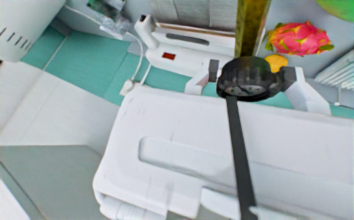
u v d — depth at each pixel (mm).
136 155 86
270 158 76
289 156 76
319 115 84
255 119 87
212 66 123
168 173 79
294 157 75
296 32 293
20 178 318
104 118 673
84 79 798
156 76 668
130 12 543
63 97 801
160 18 452
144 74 692
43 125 769
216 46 388
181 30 437
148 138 93
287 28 307
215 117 91
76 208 304
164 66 553
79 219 283
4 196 278
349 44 318
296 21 319
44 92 863
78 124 704
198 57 467
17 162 361
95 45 876
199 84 121
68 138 691
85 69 825
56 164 419
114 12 467
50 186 332
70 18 843
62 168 413
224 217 426
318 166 72
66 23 952
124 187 79
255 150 79
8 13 453
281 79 113
